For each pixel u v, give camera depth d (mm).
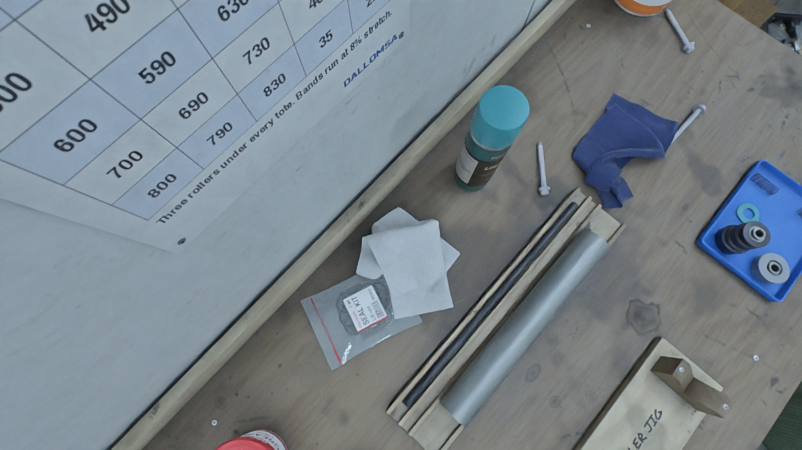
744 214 703
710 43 788
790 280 668
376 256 645
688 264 685
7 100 169
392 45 394
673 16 792
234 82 264
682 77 770
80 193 230
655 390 620
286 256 595
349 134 469
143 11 187
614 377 641
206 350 608
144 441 596
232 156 317
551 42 788
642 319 662
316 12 278
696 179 721
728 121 749
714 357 649
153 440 618
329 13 290
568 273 622
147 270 341
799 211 704
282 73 295
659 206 709
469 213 705
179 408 619
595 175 694
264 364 645
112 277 311
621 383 639
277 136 348
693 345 653
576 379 641
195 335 530
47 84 177
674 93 762
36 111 181
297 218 524
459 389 589
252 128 313
